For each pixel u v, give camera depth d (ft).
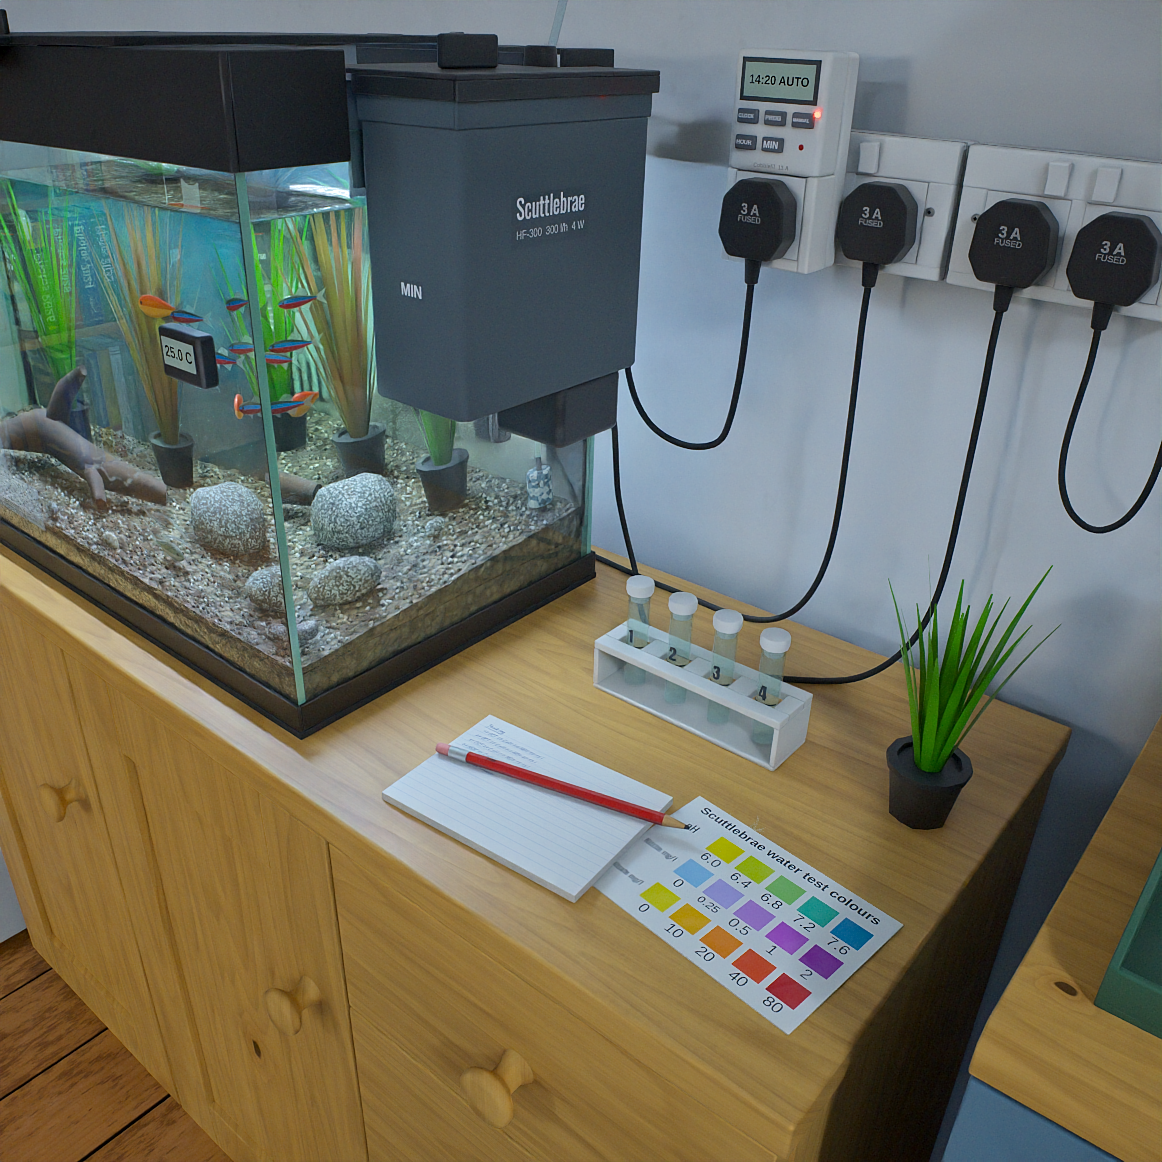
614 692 2.481
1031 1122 1.275
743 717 2.401
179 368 2.021
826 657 2.663
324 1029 2.550
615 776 2.188
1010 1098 1.291
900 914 1.888
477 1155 2.250
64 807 3.059
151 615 2.603
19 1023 4.292
